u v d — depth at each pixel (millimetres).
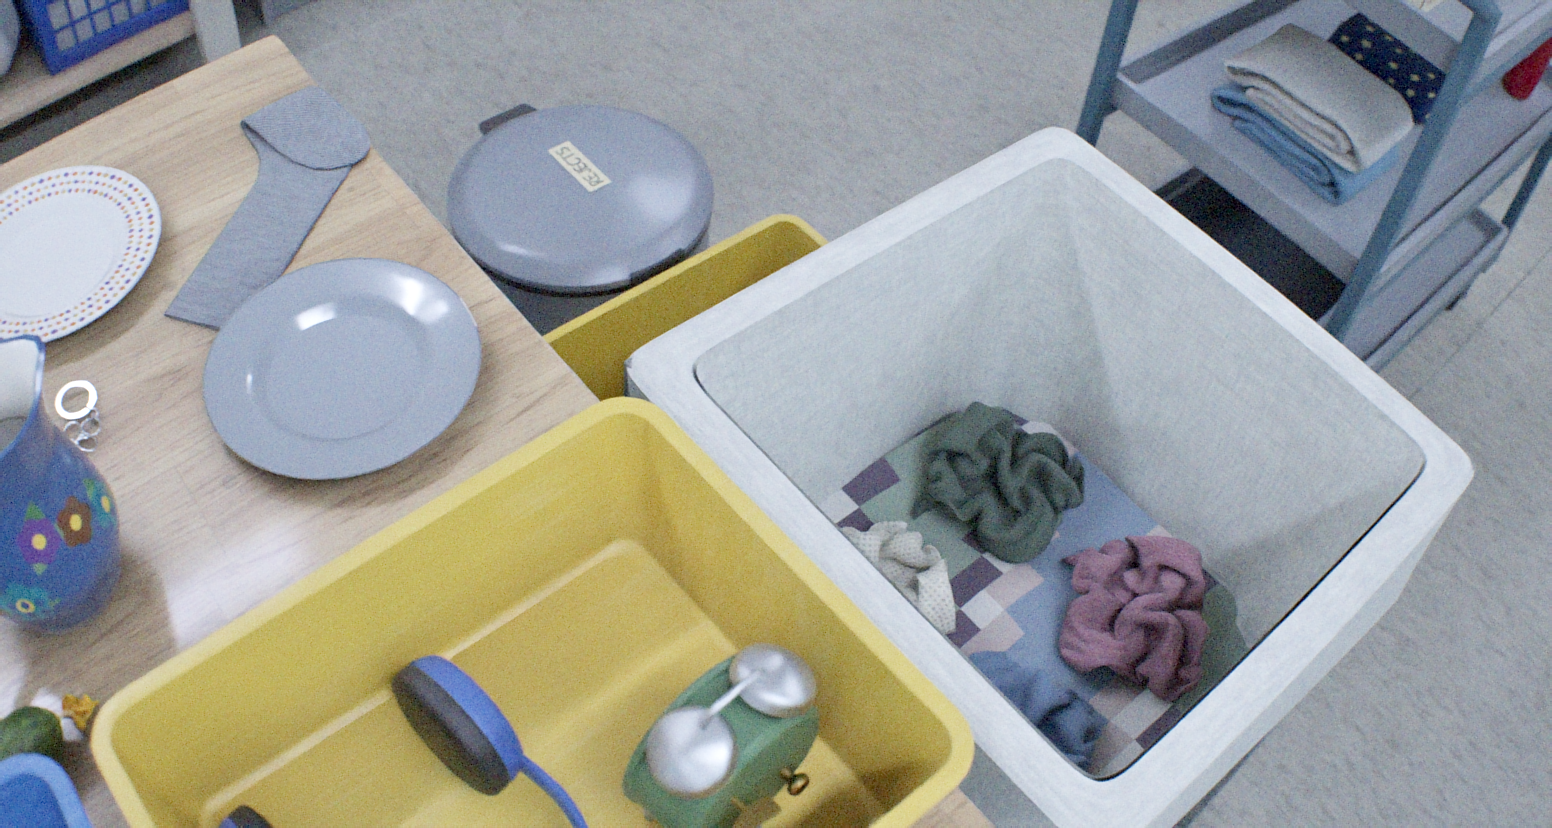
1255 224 2076
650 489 766
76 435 828
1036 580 1221
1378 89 1612
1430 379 2134
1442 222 1591
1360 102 1589
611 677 750
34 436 635
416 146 2304
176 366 872
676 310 1471
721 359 1006
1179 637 1145
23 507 647
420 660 678
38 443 642
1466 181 1691
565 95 2415
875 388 1196
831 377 1127
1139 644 1154
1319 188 1632
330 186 986
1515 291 2300
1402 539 921
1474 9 1142
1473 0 1132
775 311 1022
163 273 925
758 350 1032
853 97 2467
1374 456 1024
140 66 2421
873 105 2457
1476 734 1707
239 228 953
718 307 1017
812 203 2275
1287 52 1643
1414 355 2166
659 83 2454
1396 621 1823
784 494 913
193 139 1019
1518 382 2149
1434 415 2083
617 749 722
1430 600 1849
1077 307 1231
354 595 673
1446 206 1595
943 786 611
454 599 732
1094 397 1277
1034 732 815
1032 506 1236
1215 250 1098
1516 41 1306
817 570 681
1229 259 1092
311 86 1043
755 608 729
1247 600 1202
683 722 608
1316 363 1037
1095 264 1186
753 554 706
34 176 955
